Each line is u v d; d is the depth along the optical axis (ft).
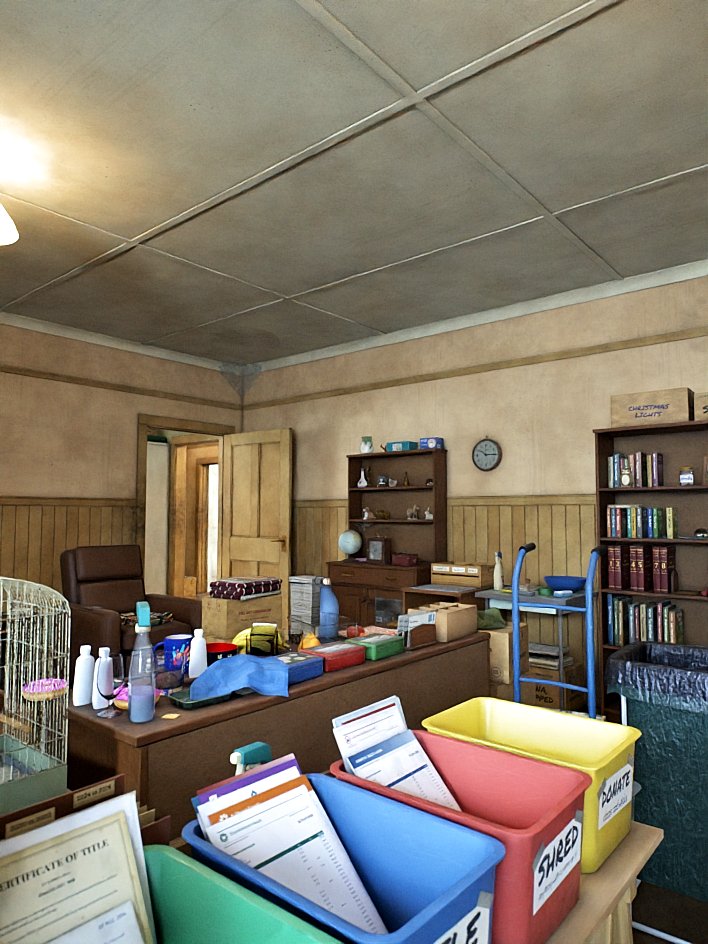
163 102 7.650
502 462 15.174
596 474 12.671
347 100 7.610
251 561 19.741
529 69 7.078
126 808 2.939
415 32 6.538
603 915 3.567
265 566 19.414
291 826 3.403
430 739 4.471
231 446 20.574
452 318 15.989
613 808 4.195
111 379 17.880
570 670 12.996
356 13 6.291
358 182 9.484
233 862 2.832
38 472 16.237
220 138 8.380
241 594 11.049
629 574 12.786
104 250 11.929
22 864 2.552
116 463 17.896
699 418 11.637
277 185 9.573
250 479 20.000
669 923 6.288
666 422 11.950
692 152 8.693
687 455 12.494
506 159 8.868
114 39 6.637
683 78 7.222
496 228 11.001
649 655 7.283
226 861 2.840
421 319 16.113
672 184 9.534
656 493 12.829
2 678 11.582
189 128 8.164
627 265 12.623
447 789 4.239
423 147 8.581
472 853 3.059
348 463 17.473
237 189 9.640
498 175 9.234
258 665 5.503
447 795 4.198
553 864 3.360
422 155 8.771
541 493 14.507
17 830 2.992
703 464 12.042
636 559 12.225
